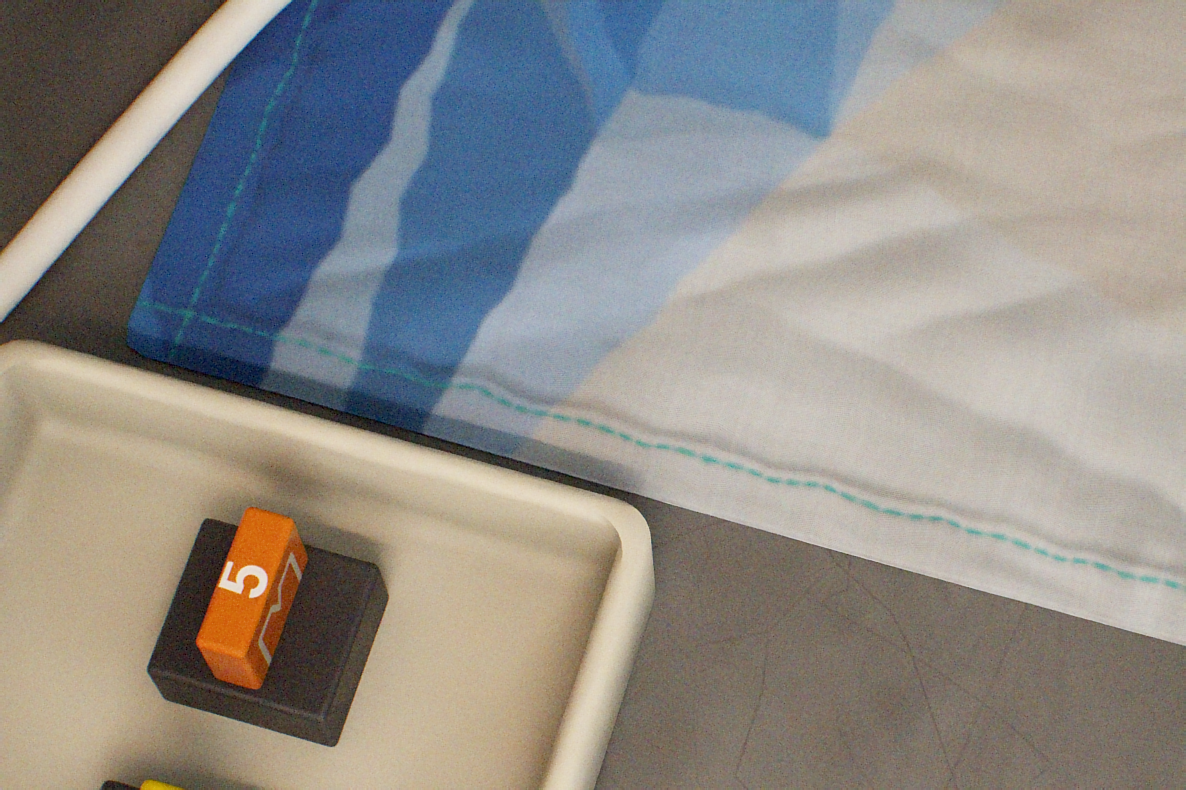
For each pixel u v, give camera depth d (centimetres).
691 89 41.2
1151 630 38.4
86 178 40.1
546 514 37.0
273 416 37.2
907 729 38.0
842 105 41.1
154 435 38.6
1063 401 39.5
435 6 41.7
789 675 38.3
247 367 39.7
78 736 37.6
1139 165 40.7
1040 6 41.6
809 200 40.6
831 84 41.2
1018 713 38.1
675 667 38.3
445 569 38.4
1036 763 37.8
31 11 41.8
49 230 39.9
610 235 40.4
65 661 38.0
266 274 40.2
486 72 41.3
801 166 40.8
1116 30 41.5
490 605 38.2
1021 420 39.4
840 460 39.2
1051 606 38.5
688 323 39.9
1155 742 37.9
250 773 37.4
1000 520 38.9
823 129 41.0
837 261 40.2
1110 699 38.1
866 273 40.2
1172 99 41.1
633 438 39.3
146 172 40.9
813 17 41.6
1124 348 39.8
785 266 40.2
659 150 40.9
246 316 40.0
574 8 41.7
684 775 37.8
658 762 37.9
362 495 38.4
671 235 40.4
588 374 39.7
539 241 40.4
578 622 38.1
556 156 40.8
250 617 35.4
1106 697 38.1
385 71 41.3
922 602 38.6
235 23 40.9
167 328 40.0
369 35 41.5
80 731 37.6
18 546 38.5
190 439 38.3
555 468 39.2
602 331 39.9
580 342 39.8
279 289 40.2
